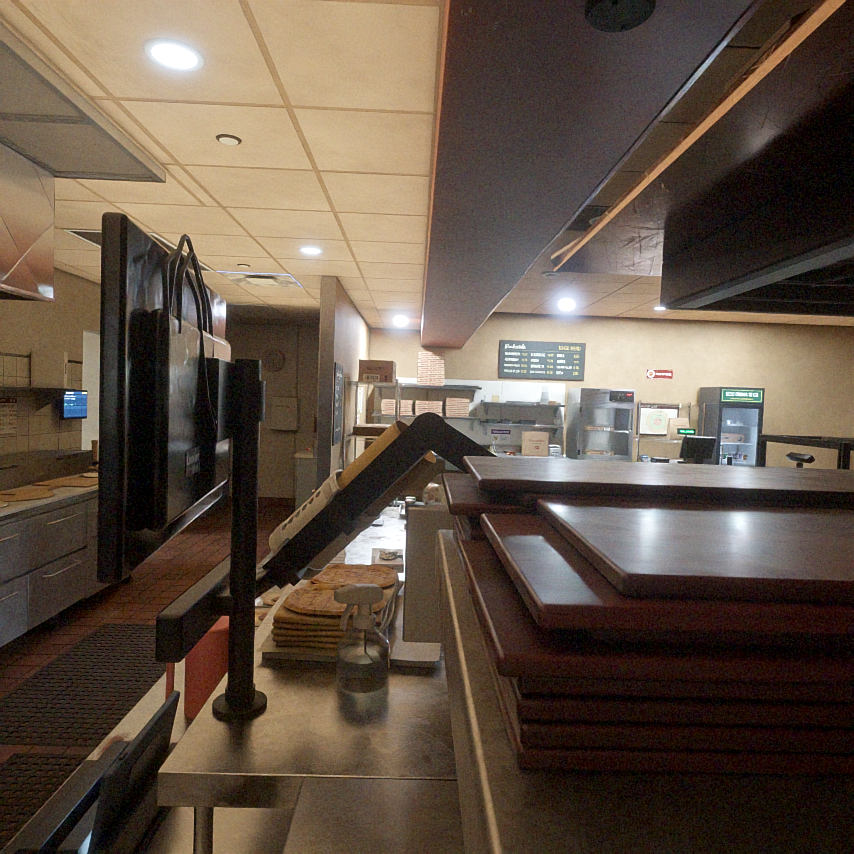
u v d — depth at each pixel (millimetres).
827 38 192
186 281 746
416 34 1727
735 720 230
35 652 3776
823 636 236
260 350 8937
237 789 774
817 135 259
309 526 1002
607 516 357
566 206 2445
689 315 8631
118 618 4392
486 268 3628
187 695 1336
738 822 205
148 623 4314
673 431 8777
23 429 4948
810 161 286
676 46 1341
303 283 5610
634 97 1568
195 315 798
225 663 1341
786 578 237
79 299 5693
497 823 201
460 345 8648
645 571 240
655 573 237
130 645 3920
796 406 9133
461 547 386
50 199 2815
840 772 232
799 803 217
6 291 2580
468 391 9024
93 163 2694
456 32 1320
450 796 743
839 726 232
